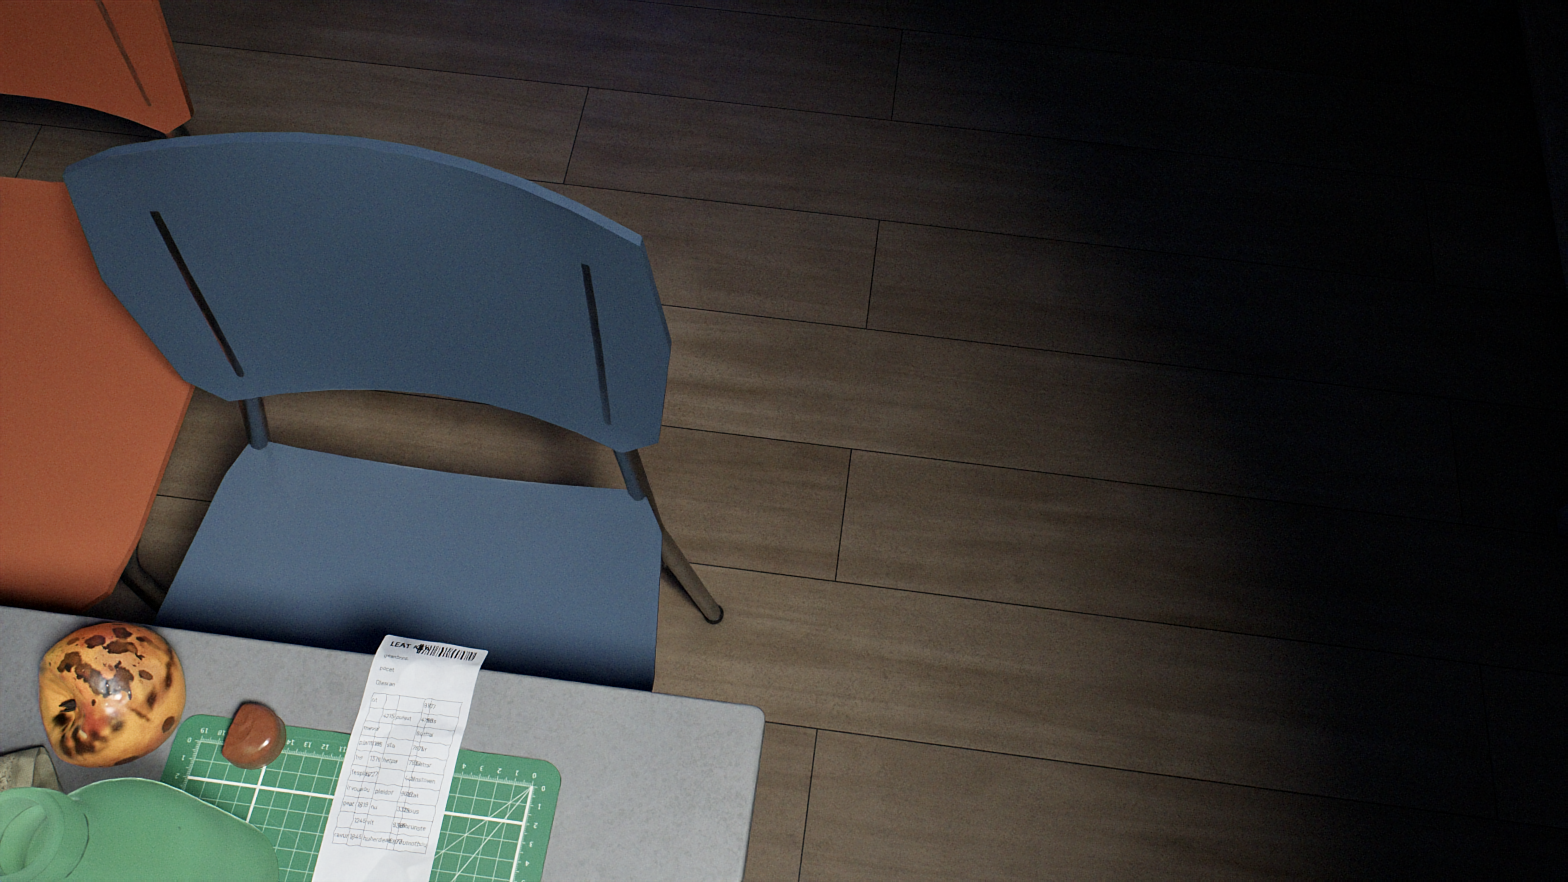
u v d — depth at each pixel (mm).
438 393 1023
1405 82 1912
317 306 943
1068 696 1484
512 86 1890
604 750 721
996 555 1562
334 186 840
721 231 1775
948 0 1977
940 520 1582
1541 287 1748
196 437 1623
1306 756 1455
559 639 1045
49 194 1232
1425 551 1570
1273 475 1615
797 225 1781
